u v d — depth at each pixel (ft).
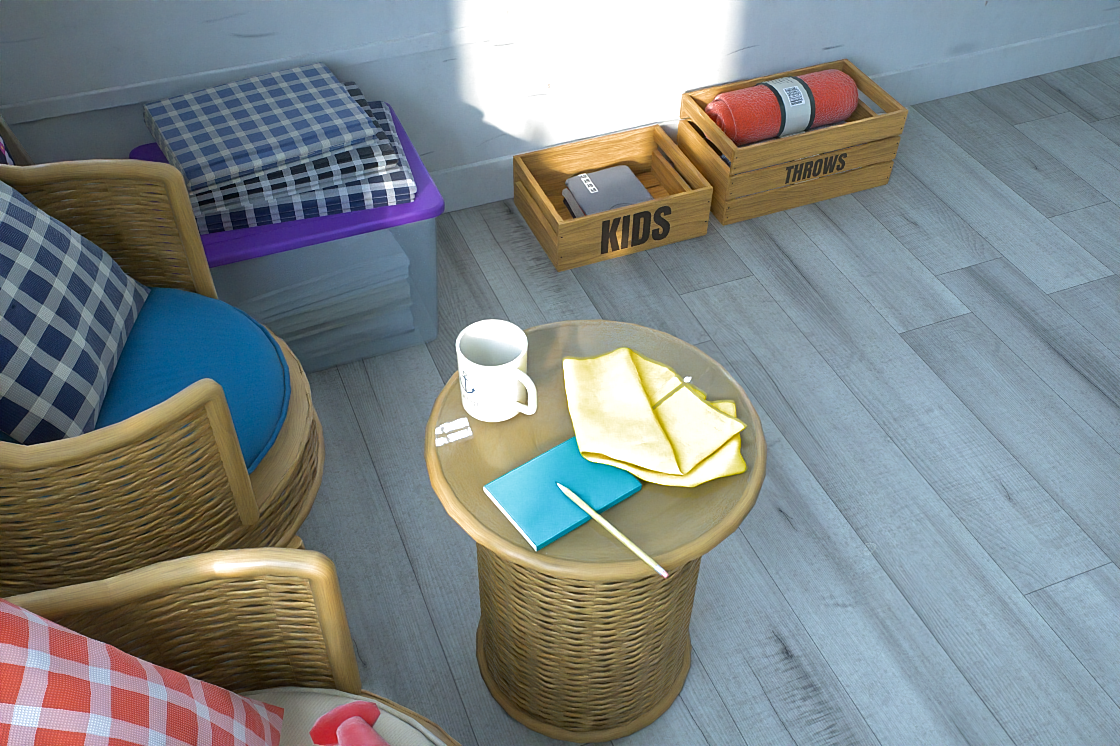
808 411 6.644
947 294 7.449
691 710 5.224
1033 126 8.976
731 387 4.514
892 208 8.149
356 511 6.047
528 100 7.704
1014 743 5.139
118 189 5.040
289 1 6.566
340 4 6.701
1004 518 6.082
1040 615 5.639
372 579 5.728
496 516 4.017
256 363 4.877
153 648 3.620
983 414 6.648
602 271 7.577
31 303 4.288
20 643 2.882
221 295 6.469
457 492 4.095
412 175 6.290
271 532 4.745
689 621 5.144
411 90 7.288
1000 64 9.281
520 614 4.538
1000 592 5.734
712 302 7.357
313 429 5.070
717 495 4.104
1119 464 6.380
